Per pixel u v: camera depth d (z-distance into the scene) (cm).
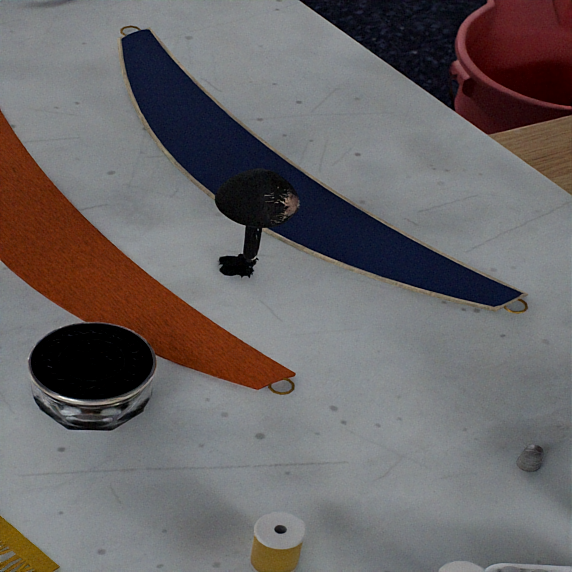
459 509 115.0
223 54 152.4
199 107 145.5
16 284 128.4
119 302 126.9
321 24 157.0
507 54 248.2
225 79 149.6
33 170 137.9
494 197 139.9
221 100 147.3
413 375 124.1
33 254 130.3
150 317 126.0
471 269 132.5
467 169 142.5
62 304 126.6
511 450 119.3
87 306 126.5
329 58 153.0
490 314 129.5
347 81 150.6
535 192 140.8
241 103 147.2
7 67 148.8
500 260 134.2
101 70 149.4
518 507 115.4
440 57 275.1
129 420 118.9
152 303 127.1
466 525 114.0
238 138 142.7
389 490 115.8
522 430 120.7
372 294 130.2
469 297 130.1
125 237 133.2
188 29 154.9
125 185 137.9
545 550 112.8
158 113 144.5
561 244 136.1
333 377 123.4
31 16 154.8
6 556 109.5
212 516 113.1
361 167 141.7
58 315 126.2
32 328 125.0
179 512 113.1
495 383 124.0
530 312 129.9
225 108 145.7
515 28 245.2
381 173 141.3
